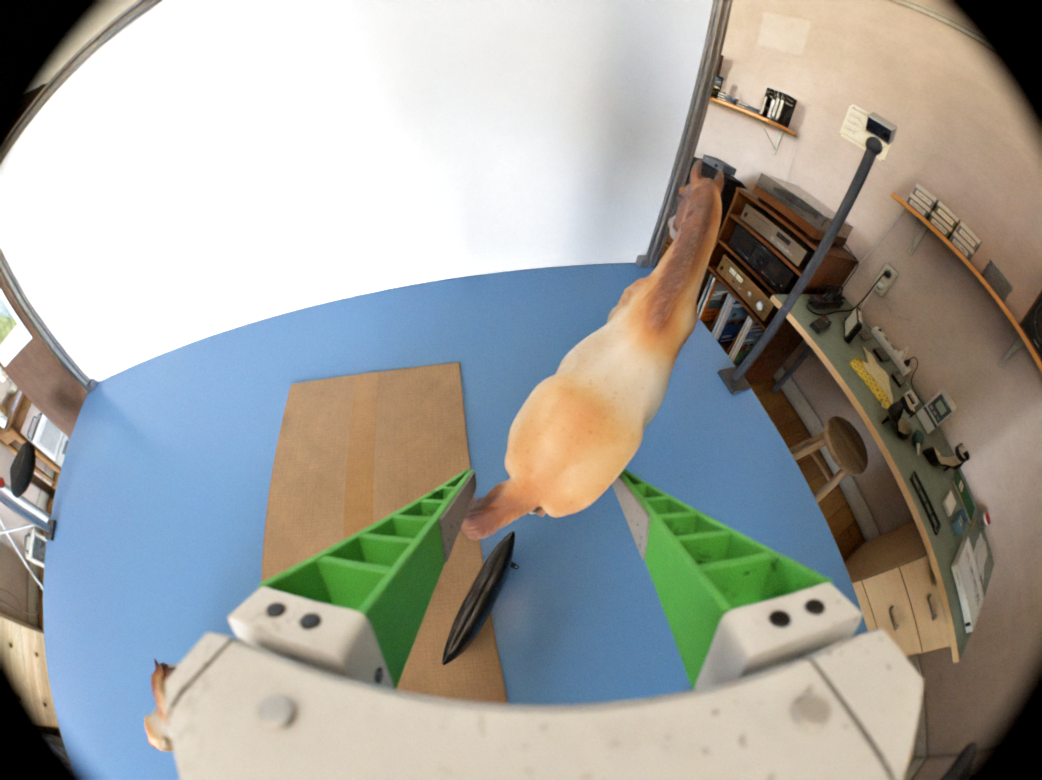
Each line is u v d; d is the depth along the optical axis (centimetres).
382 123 45.4
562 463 12.6
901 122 53.1
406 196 59.0
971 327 56.9
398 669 6.1
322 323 68.3
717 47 38.5
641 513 10.8
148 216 35.6
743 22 95.8
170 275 48.1
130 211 31.9
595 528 47.0
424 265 73.7
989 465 50.6
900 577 63.9
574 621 39.2
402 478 49.1
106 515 34.6
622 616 39.7
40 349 33.9
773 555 6.5
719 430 58.1
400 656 6.4
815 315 106.3
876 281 97.6
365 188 54.7
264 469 47.7
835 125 88.6
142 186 30.3
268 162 42.4
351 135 45.2
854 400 82.2
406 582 7.4
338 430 52.9
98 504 35.0
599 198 70.5
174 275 48.7
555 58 42.3
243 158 39.3
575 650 36.9
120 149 21.1
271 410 54.4
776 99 102.2
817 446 113.8
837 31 50.1
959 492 58.1
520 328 69.8
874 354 98.1
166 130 25.7
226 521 41.4
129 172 26.1
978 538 46.1
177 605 30.9
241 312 64.7
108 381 54.0
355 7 25.7
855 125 77.8
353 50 32.3
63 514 29.2
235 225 48.6
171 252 44.6
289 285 65.1
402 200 59.4
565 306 75.0
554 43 39.7
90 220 25.6
